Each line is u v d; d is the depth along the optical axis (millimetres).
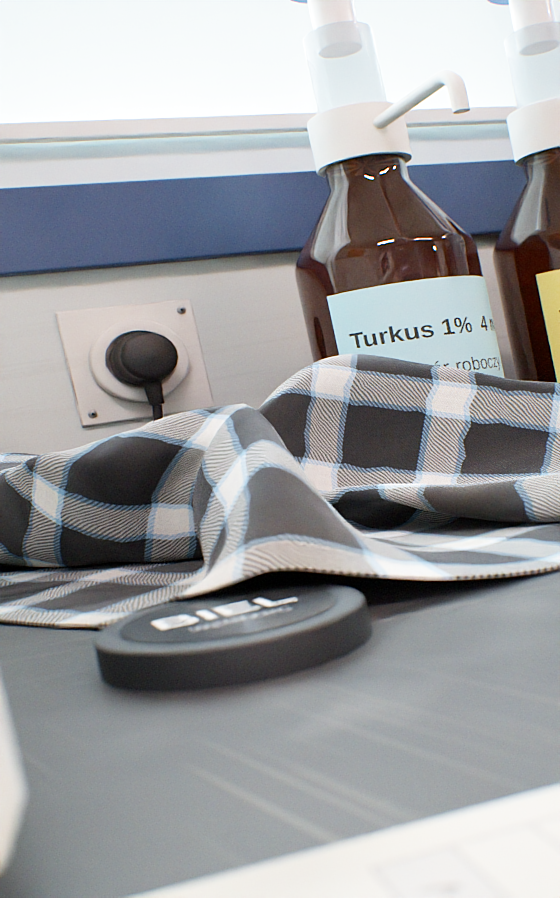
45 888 97
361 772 114
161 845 103
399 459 344
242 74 682
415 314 498
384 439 348
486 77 751
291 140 706
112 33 650
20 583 303
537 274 558
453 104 447
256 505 213
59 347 596
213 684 159
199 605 194
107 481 280
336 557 199
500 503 268
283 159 704
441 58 737
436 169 675
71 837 108
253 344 640
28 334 590
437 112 731
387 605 202
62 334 594
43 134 630
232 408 272
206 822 107
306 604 180
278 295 647
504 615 179
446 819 97
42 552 309
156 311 614
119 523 287
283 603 184
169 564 297
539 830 92
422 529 294
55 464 286
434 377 347
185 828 106
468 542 258
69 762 133
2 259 574
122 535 289
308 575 250
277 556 196
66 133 635
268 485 217
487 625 174
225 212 622
